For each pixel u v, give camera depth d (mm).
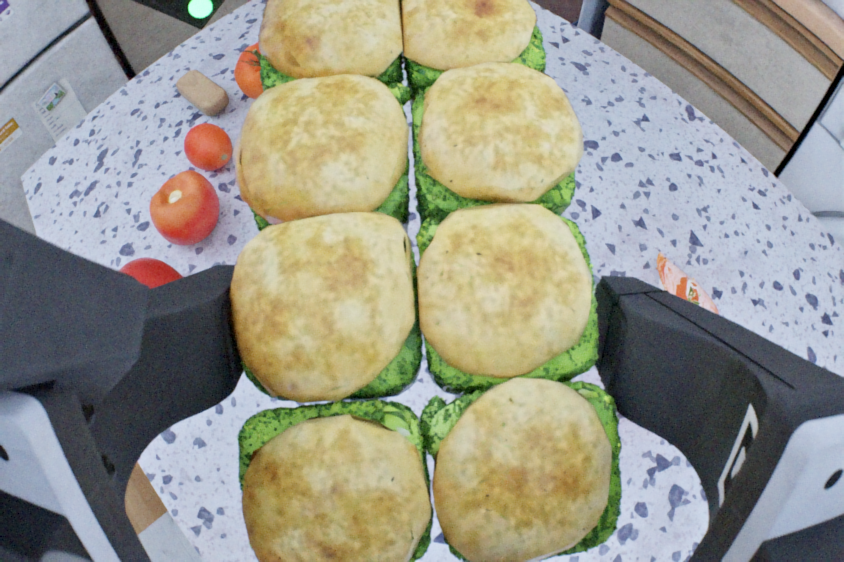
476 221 97
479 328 91
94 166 577
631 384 91
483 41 106
